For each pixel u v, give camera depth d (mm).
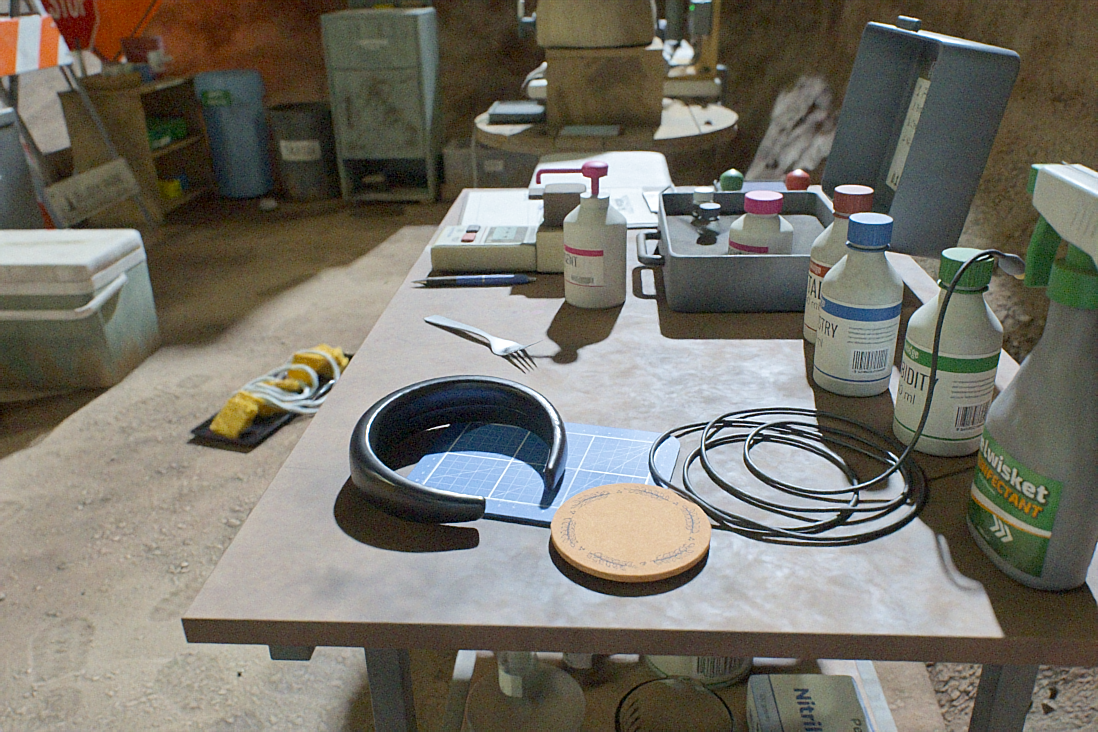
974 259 584
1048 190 472
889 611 487
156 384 2574
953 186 833
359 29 4078
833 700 981
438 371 791
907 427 641
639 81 2247
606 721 1045
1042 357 476
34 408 2451
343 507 595
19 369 2539
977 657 472
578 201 1009
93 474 2118
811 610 490
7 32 3473
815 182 3267
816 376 742
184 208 4488
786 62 4415
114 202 3841
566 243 912
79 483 2083
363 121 4250
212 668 1519
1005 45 2084
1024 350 1703
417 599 507
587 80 2254
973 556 530
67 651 1565
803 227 1046
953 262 594
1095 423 463
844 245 773
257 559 545
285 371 2560
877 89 1053
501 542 555
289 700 1447
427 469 631
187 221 4252
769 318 887
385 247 3775
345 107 4228
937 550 536
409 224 4106
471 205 1312
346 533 568
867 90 1054
